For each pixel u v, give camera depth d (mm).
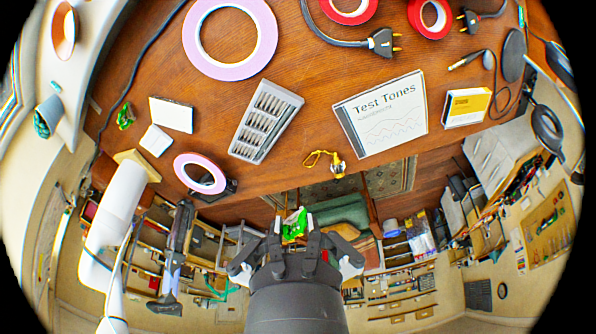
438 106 228
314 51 192
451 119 225
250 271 153
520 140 574
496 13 69
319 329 71
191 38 169
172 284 329
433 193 2144
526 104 469
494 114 207
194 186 371
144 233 2157
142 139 298
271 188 424
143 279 1794
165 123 267
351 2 142
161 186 457
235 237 2884
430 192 2117
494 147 797
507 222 958
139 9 125
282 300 92
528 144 502
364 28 163
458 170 1717
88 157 758
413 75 192
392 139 280
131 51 169
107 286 176
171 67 201
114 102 232
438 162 1616
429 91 211
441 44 153
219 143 316
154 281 1739
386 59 189
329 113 261
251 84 229
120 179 302
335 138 298
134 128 285
